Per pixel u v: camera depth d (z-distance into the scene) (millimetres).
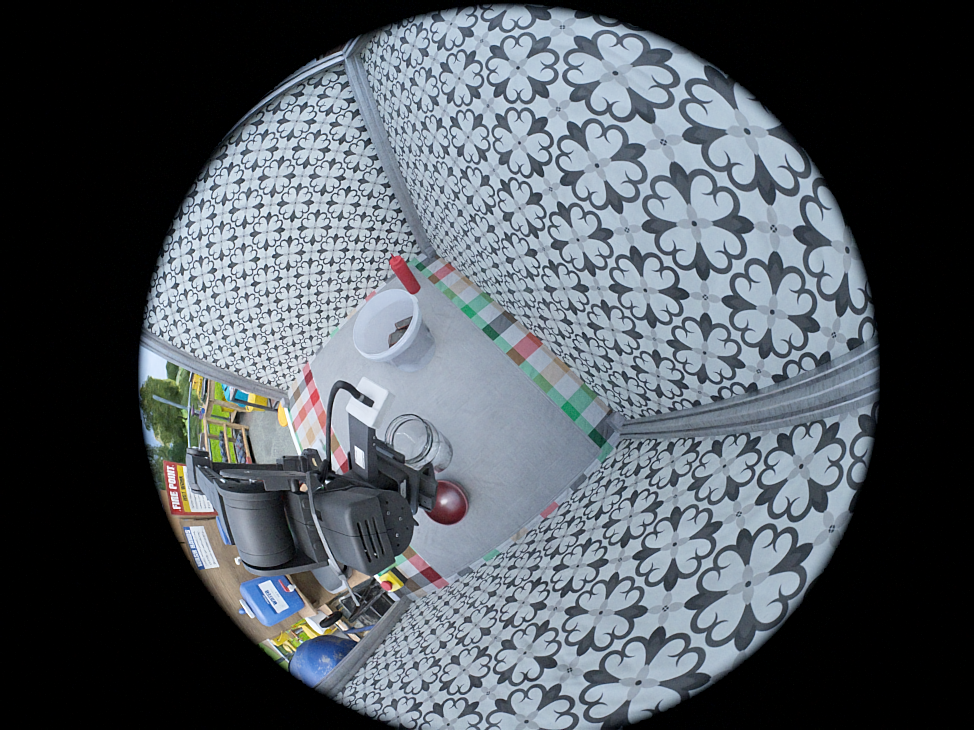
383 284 750
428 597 392
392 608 318
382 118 192
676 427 297
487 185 279
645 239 175
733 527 87
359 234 509
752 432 142
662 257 174
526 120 127
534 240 326
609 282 273
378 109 158
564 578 227
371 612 809
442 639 170
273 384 542
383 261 677
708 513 133
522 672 66
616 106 61
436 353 647
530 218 287
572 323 438
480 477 541
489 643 138
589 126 100
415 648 143
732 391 185
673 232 140
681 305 196
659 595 93
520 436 570
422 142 246
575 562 250
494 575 364
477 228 421
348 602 738
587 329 409
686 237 132
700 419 235
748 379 151
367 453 156
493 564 425
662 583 105
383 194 453
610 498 352
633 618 86
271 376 516
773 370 109
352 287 647
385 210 510
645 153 92
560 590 204
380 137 254
